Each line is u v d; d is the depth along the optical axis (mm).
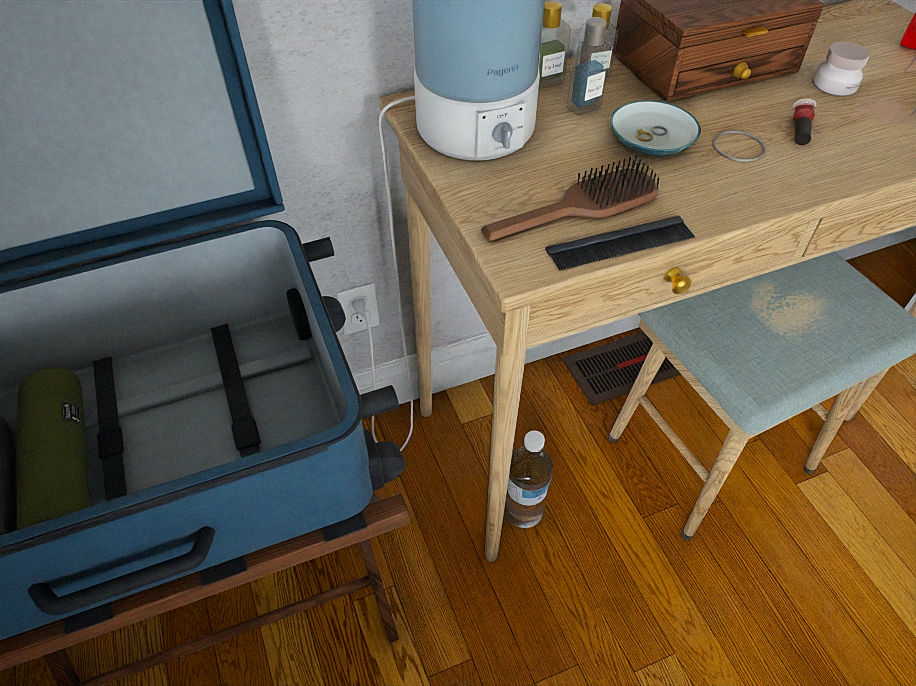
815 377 1051
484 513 1400
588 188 837
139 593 795
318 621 1264
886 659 1219
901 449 1493
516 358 869
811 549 1350
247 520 749
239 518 740
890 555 1341
